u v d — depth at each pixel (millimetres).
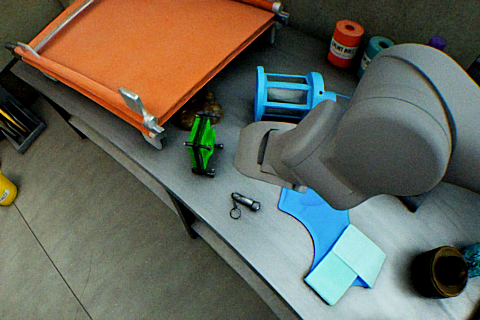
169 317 1231
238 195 527
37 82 961
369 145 93
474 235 271
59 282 1545
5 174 1993
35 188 1798
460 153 60
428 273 291
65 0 1428
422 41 271
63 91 869
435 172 70
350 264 397
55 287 1551
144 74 581
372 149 93
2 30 1457
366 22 357
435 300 305
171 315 1228
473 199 276
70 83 734
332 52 444
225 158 568
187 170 605
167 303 1249
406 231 357
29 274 1660
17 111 2021
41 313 1559
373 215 398
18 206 1837
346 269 401
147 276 1321
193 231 1147
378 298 369
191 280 1221
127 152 689
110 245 1447
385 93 76
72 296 1487
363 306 382
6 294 1719
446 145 61
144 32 618
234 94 585
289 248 473
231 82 594
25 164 1907
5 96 1853
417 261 333
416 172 78
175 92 532
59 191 1691
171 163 627
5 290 1730
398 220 369
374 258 375
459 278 238
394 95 72
